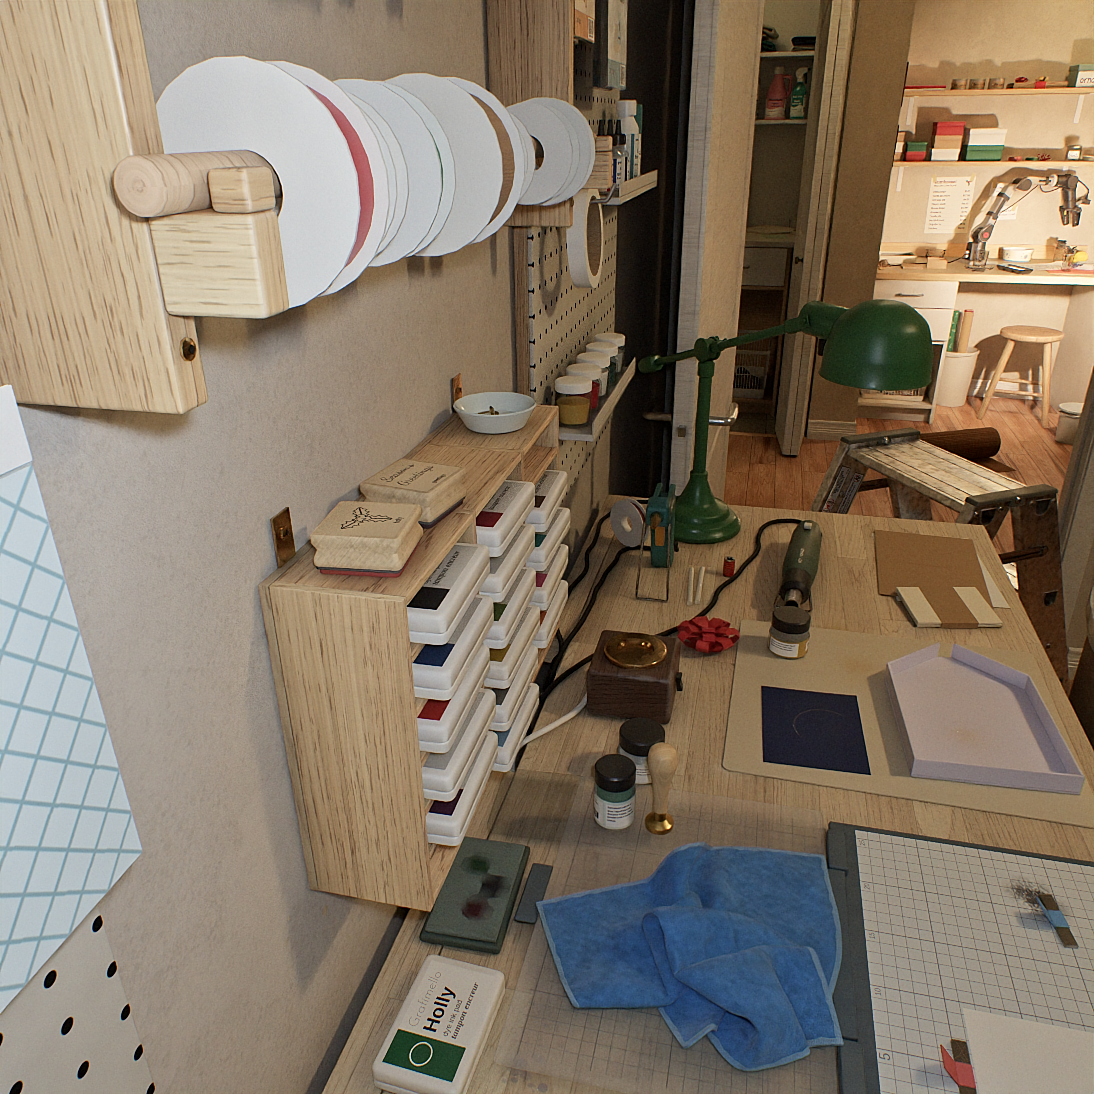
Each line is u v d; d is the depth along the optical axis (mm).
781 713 947
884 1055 592
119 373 286
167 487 398
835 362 973
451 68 683
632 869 754
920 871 737
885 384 949
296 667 494
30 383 296
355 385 572
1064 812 808
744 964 609
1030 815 805
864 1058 591
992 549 1307
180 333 281
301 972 576
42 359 290
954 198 4685
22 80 252
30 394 298
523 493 637
